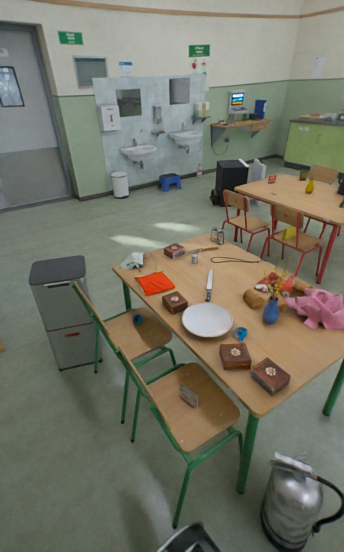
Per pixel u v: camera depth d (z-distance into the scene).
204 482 1.522
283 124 6.539
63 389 1.972
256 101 5.910
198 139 5.156
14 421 1.811
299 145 5.820
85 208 4.628
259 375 1.119
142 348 1.669
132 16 4.199
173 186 5.436
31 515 1.445
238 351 1.210
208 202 4.727
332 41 5.391
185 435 1.273
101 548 1.343
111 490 1.506
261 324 1.406
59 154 4.741
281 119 6.542
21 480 1.560
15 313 2.612
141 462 1.601
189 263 1.871
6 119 4.206
